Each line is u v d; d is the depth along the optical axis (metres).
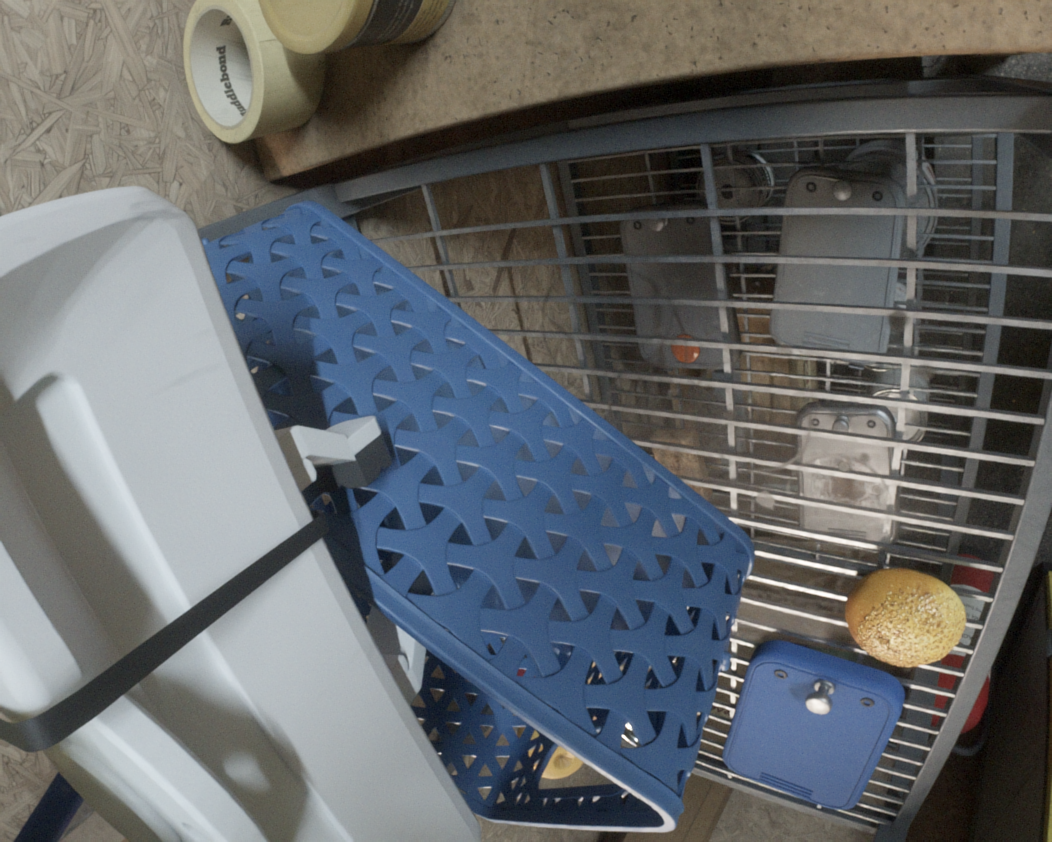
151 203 0.095
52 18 0.273
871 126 0.224
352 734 0.121
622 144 0.298
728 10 0.199
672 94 0.984
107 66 0.310
